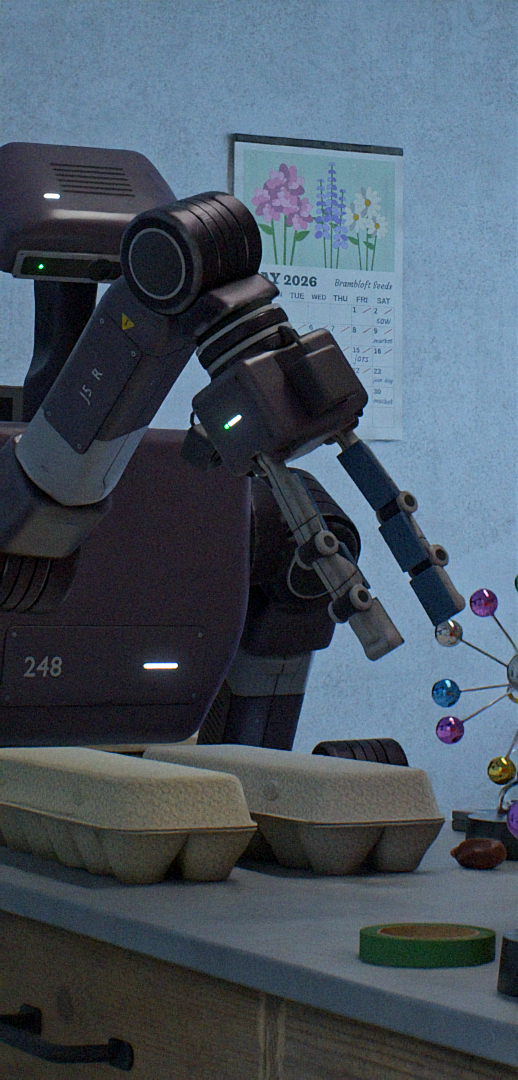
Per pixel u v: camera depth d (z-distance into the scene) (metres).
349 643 4.039
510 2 4.284
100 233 2.357
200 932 1.570
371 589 4.065
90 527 1.937
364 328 4.100
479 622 4.140
